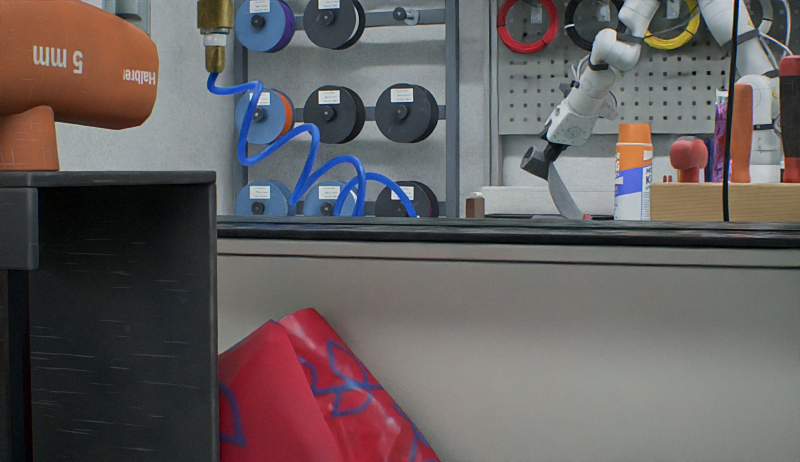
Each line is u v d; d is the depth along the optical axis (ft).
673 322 1.665
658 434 1.675
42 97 0.960
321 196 12.513
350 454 1.735
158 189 1.092
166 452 1.097
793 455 1.610
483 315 1.761
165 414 1.097
